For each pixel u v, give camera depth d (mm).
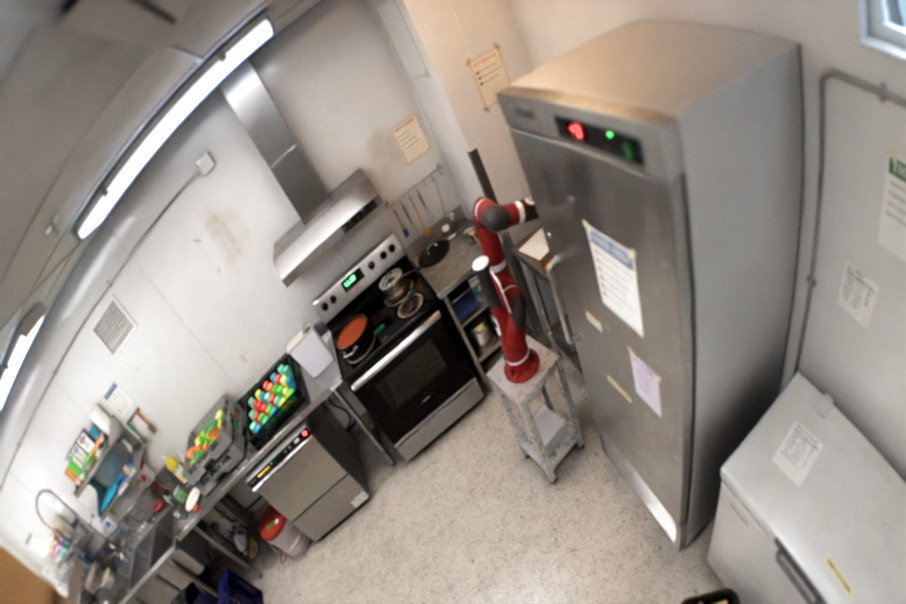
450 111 2123
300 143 2401
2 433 2100
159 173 2059
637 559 2119
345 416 3611
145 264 2287
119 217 2045
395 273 2850
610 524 2309
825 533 989
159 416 2844
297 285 2884
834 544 951
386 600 2738
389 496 3235
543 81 1089
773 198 902
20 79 256
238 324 2822
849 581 862
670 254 871
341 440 3336
